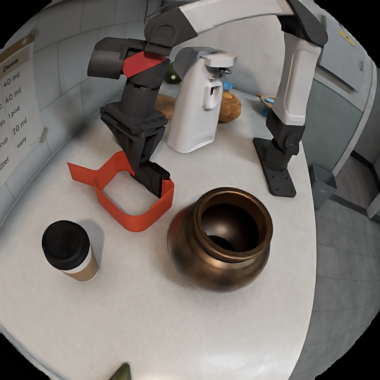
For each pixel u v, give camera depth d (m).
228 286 0.242
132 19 0.477
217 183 0.444
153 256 0.328
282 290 0.306
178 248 0.263
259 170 0.489
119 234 0.344
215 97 0.418
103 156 0.456
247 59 0.692
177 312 0.274
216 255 0.238
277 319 0.270
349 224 1.601
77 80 0.420
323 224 1.567
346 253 1.380
